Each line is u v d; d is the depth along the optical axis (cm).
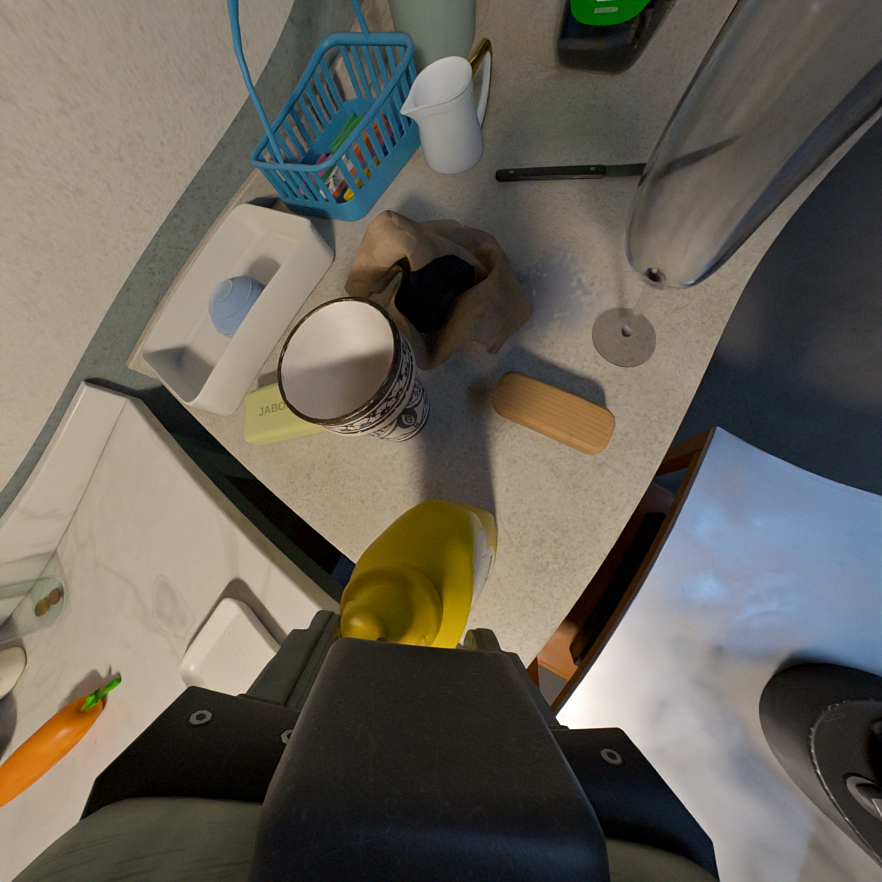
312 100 35.8
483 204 34.3
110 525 38.6
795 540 36.0
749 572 36.8
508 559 28.3
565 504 27.8
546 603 26.9
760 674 34.9
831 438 86.4
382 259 25.5
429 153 32.7
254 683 7.9
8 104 25.8
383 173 36.0
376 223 23.5
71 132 27.6
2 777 30.6
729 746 34.6
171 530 35.0
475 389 31.3
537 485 28.6
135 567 36.1
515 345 30.9
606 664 40.0
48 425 35.7
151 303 39.2
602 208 30.7
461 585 14.6
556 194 32.2
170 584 34.0
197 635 32.0
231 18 23.7
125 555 36.9
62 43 26.4
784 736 32.0
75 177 28.5
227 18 31.5
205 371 40.7
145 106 29.6
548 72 35.2
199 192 36.3
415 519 16.6
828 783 29.8
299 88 33.9
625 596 43.9
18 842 33.9
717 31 30.4
